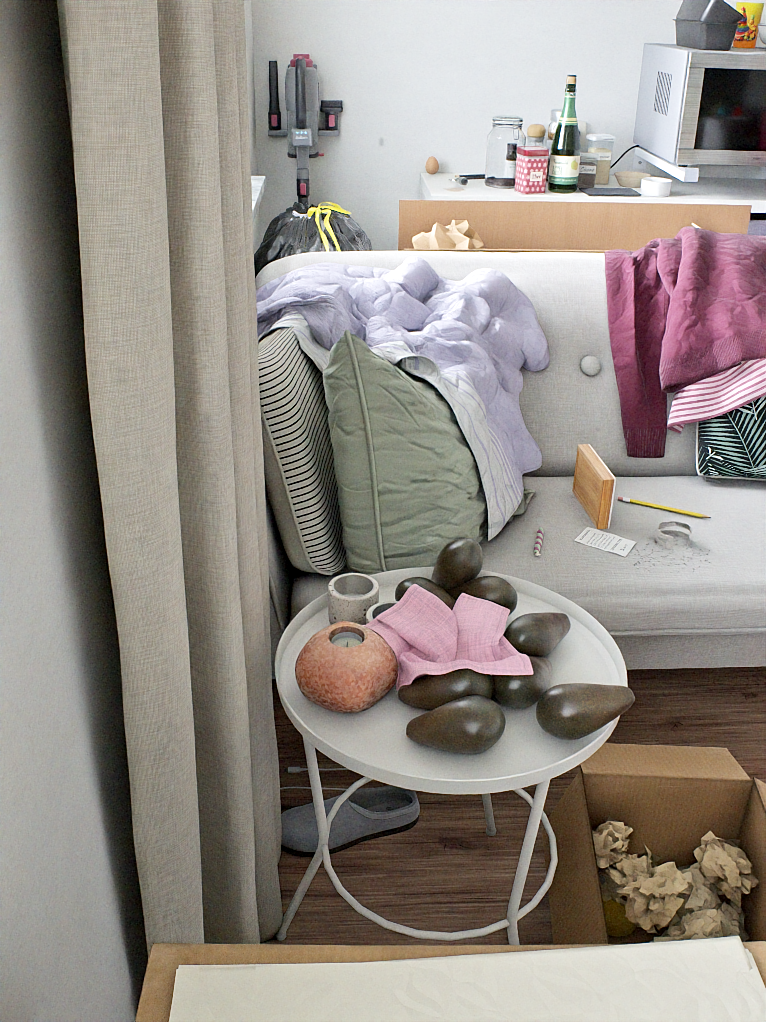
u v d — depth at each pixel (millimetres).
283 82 3007
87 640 964
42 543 818
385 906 1569
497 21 2948
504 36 2969
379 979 705
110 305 776
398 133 3092
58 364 869
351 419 1534
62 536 879
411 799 1746
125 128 727
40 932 791
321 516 1613
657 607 1640
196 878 1107
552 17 2948
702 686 2076
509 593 1350
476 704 1132
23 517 768
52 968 821
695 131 2675
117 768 1086
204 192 865
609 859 1464
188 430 974
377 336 1749
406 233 2612
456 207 2583
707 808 1519
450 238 2487
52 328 850
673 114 2723
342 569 1681
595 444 2018
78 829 917
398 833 1707
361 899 1580
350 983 702
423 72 3010
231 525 1024
